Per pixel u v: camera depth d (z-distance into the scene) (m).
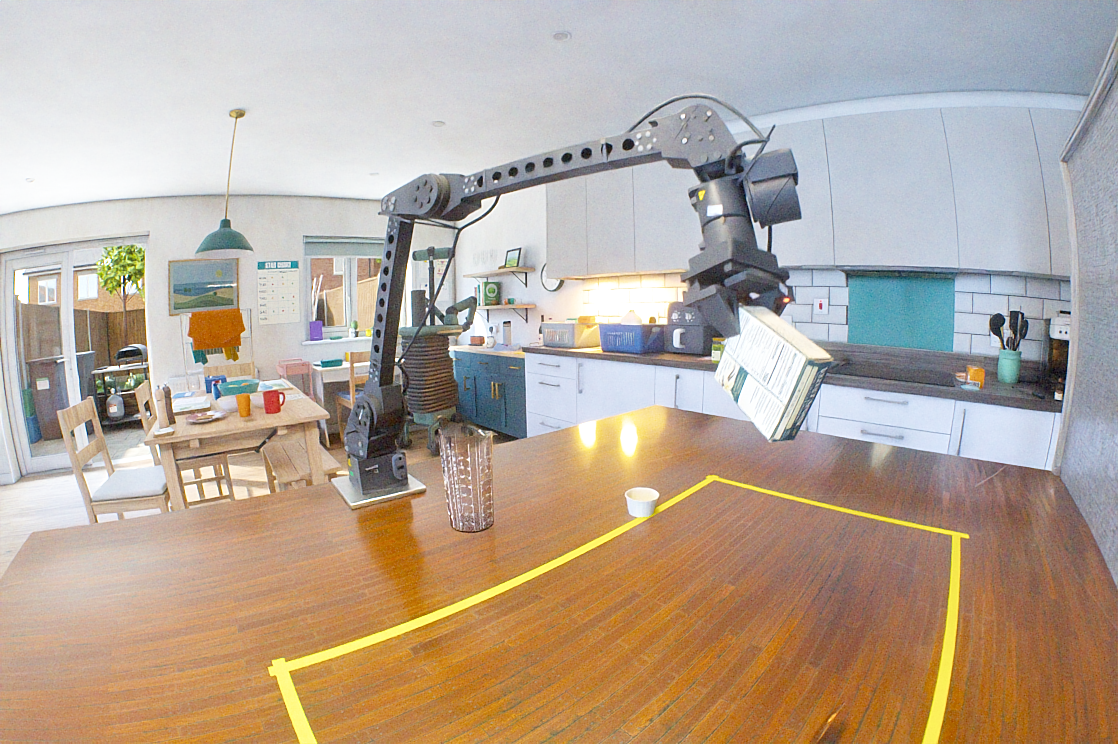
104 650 0.241
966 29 0.878
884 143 1.473
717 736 0.267
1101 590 0.224
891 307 1.876
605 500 0.768
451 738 0.274
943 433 1.319
